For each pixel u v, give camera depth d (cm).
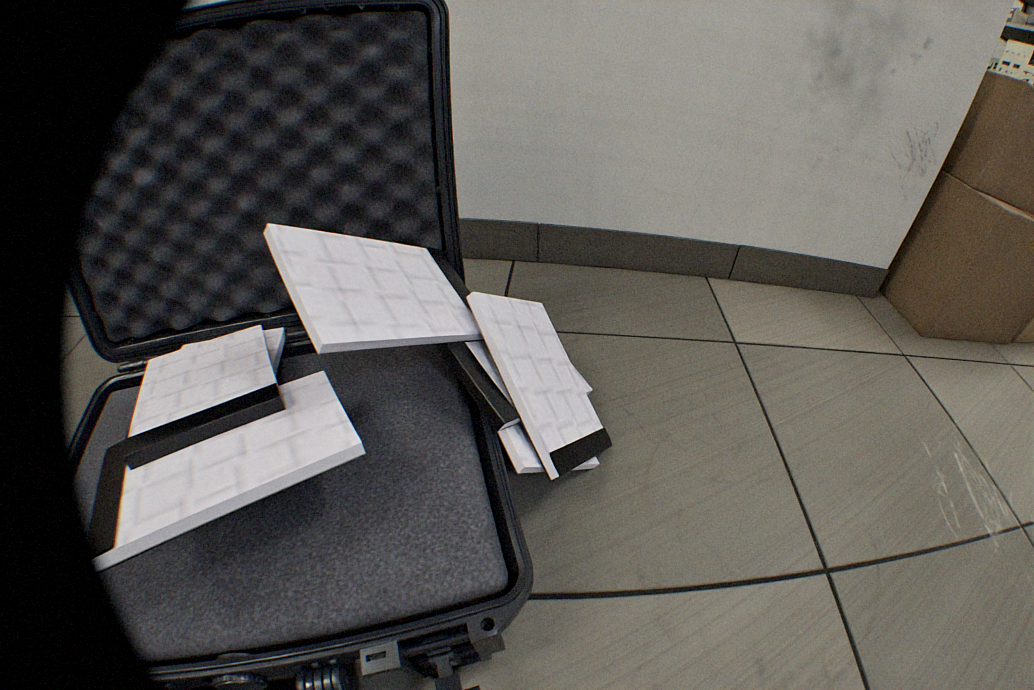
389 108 31.4
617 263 69.0
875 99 53.5
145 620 15.6
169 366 25.1
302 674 18.0
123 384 27.0
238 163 27.0
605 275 67.6
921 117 55.4
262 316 34.0
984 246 59.3
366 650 19.3
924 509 43.1
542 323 42.0
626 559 34.4
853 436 50.2
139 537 13.4
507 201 59.7
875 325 72.5
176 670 14.4
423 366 36.3
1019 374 71.6
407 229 36.8
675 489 40.5
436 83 31.4
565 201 61.0
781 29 46.5
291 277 21.9
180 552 19.5
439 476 28.8
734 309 66.9
